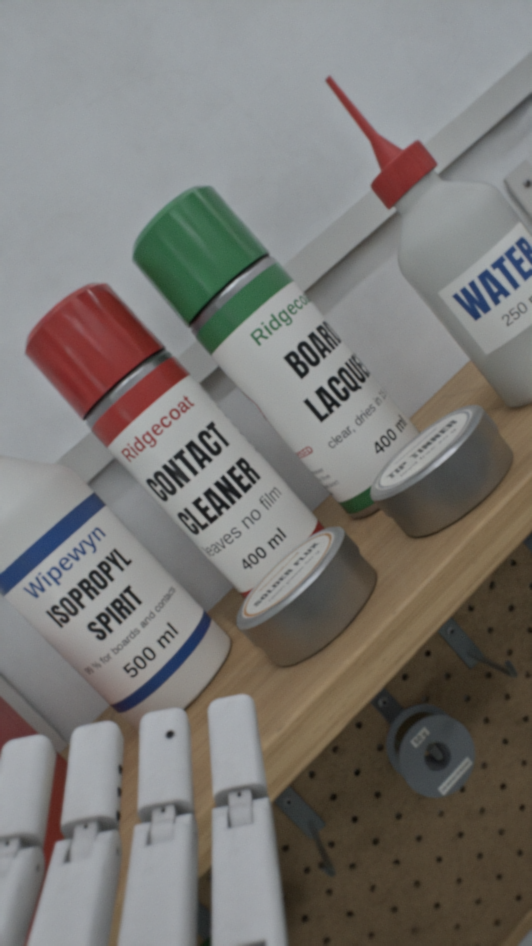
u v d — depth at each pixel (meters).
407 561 0.294
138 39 0.491
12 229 0.471
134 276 0.489
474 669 0.530
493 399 0.400
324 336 0.372
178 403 0.367
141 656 0.340
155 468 0.368
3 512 0.329
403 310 0.535
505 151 0.557
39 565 0.330
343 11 0.526
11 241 0.471
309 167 0.519
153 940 0.135
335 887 0.503
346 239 0.508
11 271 0.470
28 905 0.156
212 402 0.387
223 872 0.148
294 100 0.517
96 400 0.361
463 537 0.271
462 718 0.527
